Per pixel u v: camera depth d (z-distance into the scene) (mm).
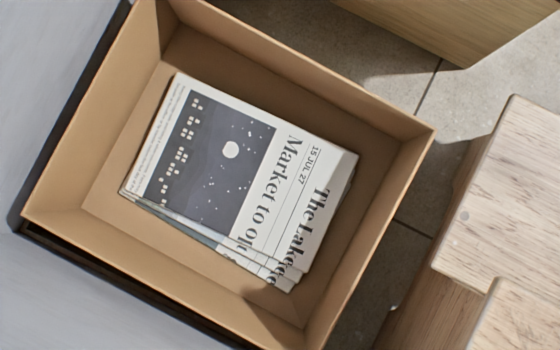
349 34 1114
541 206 857
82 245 864
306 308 1097
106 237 986
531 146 859
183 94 1079
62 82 908
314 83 1003
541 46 1115
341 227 1101
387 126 1028
